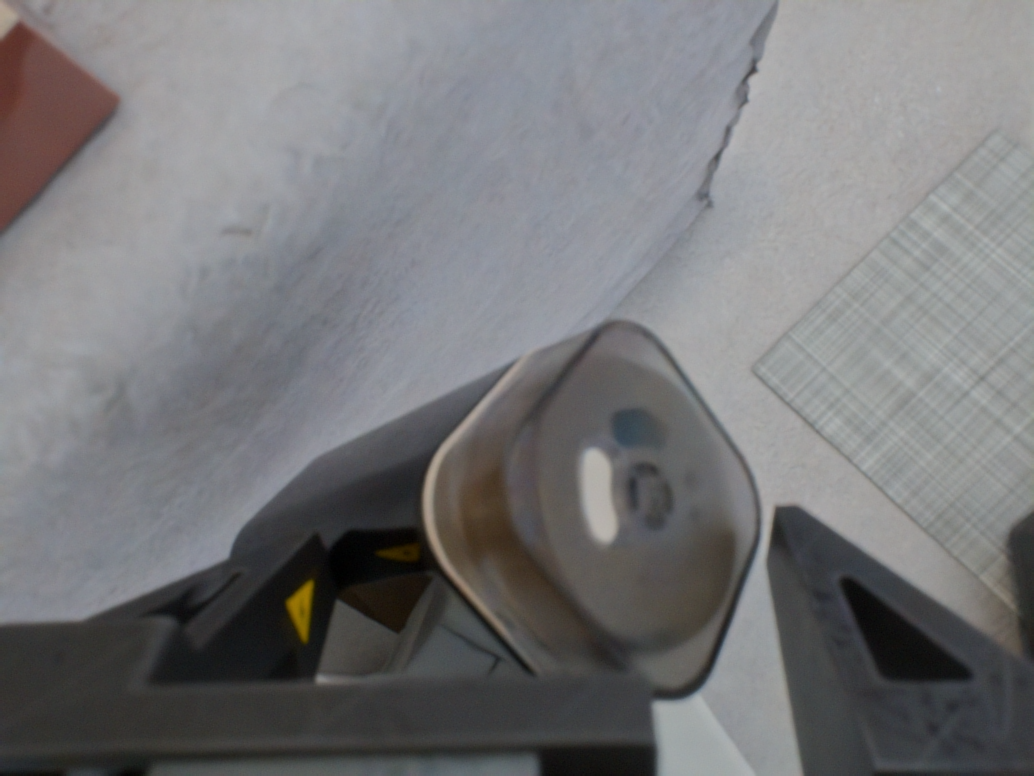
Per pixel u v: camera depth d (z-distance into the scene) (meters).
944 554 0.408
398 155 0.149
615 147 0.245
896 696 0.091
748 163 0.452
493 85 0.163
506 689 0.071
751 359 0.437
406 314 0.223
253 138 0.129
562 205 0.254
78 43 0.132
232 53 0.128
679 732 0.184
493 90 0.164
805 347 0.432
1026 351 0.414
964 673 0.094
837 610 0.102
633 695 0.069
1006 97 0.435
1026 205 0.424
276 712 0.072
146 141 0.128
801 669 0.111
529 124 0.192
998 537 0.404
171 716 0.073
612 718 0.068
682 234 0.452
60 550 0.163
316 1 0.128
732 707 0.414
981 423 0.413
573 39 0.172
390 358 0.239
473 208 0.202
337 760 0.070
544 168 0.217
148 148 0.128
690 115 0.273
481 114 0.167
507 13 0.143
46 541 0.157
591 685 0.070
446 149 0.167
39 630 0.085
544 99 0.187
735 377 0.437
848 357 0.427
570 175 0.238
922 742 0.086
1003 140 0.431
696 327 0.444
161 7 0.131
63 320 0.128
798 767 0.405
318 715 0.072
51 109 0.119
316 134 0.133
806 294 0.437
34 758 0.073
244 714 0.073
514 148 0.195
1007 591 0.400
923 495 0.412
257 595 0.104
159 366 0.142
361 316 0.198
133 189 0.128
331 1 0.128
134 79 0.130
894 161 0.440
